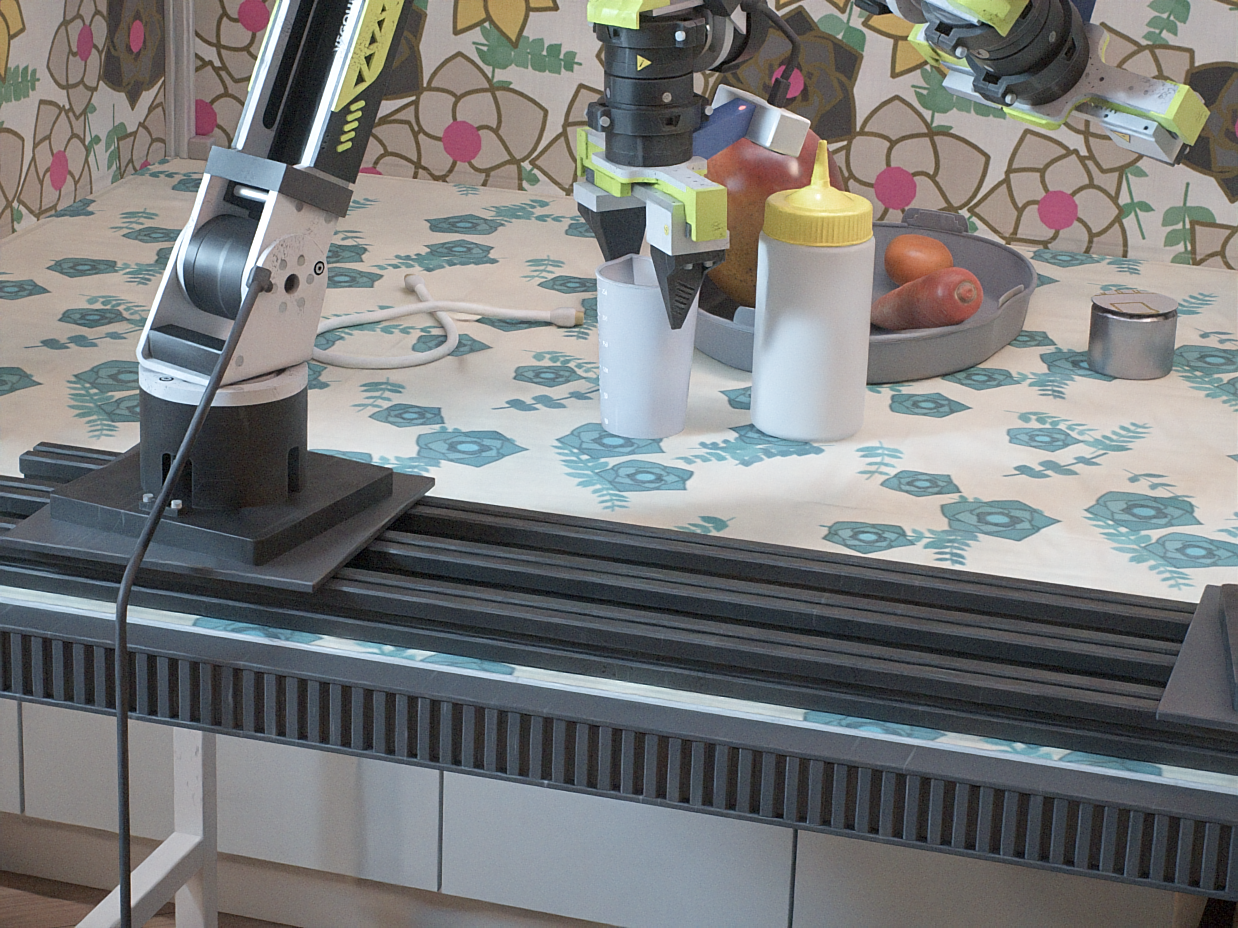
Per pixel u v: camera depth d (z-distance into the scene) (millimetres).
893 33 2530
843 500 1960
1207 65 2463
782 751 1611
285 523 1739
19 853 3289
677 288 2007
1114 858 1576
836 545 1884
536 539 1808
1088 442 2084
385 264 2435
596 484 1972
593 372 2192
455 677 1682
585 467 2002
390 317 2285
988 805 1587
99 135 2606
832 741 1621
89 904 3239
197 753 2885
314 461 1838
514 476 1981
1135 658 1654
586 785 1652
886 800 1603
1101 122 1780
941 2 1720
